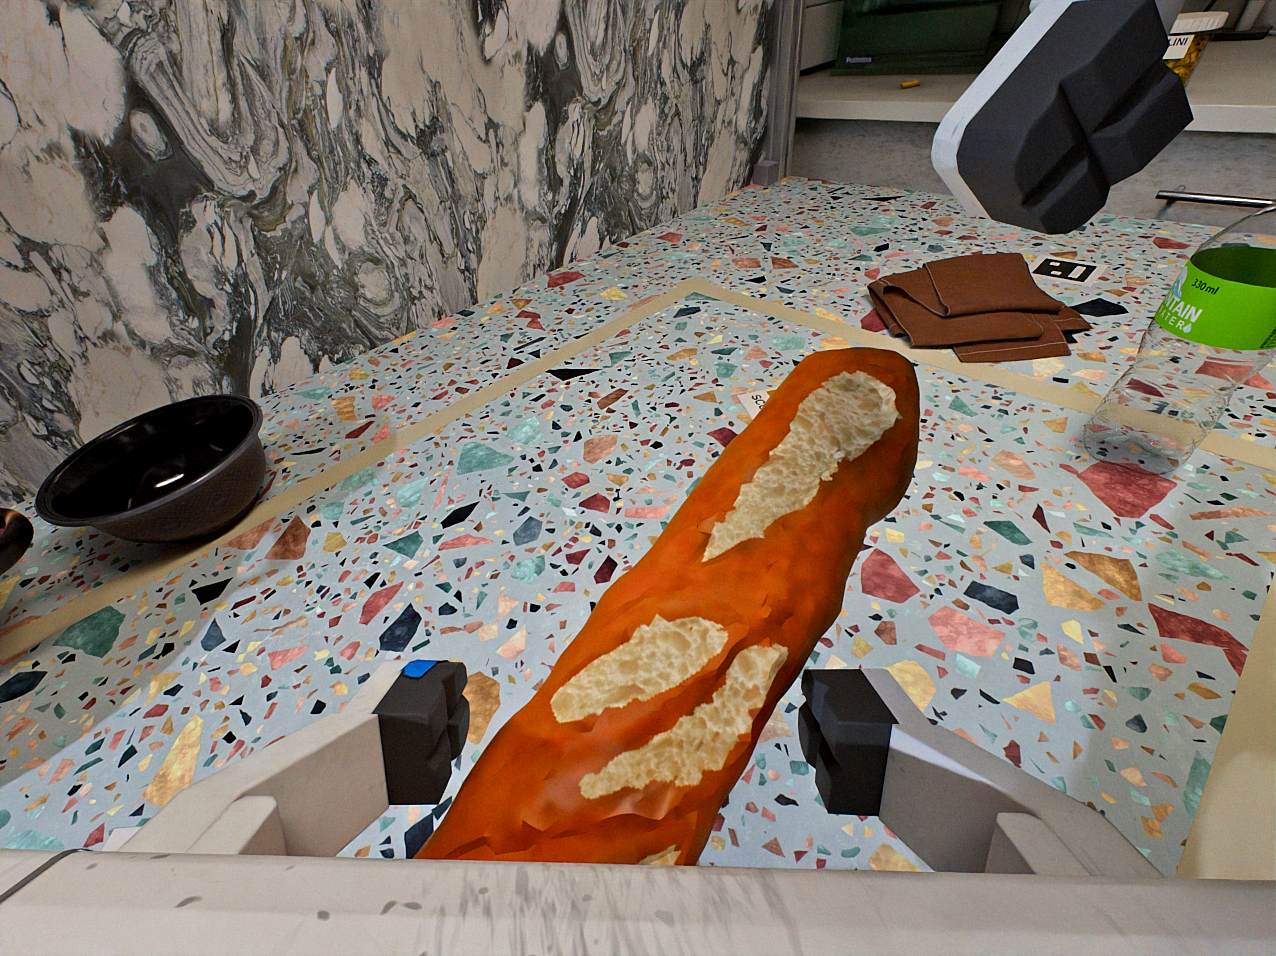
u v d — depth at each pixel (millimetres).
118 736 337
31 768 328
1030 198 63
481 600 382
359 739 79
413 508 464
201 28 477
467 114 657
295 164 566
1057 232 65
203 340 581
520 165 732
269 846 62
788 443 110
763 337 613
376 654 359
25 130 437
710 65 870
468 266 747
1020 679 299
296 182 573
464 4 603
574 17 691
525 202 761
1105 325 550
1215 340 320
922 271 619
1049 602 331
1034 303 543
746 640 89
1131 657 300
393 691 87
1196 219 780
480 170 698
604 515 431
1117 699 285
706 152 950
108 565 456
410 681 90
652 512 427
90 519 382
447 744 90
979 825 70
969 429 457
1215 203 731
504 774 80
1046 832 60
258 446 473
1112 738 272
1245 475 386
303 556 436
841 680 91
